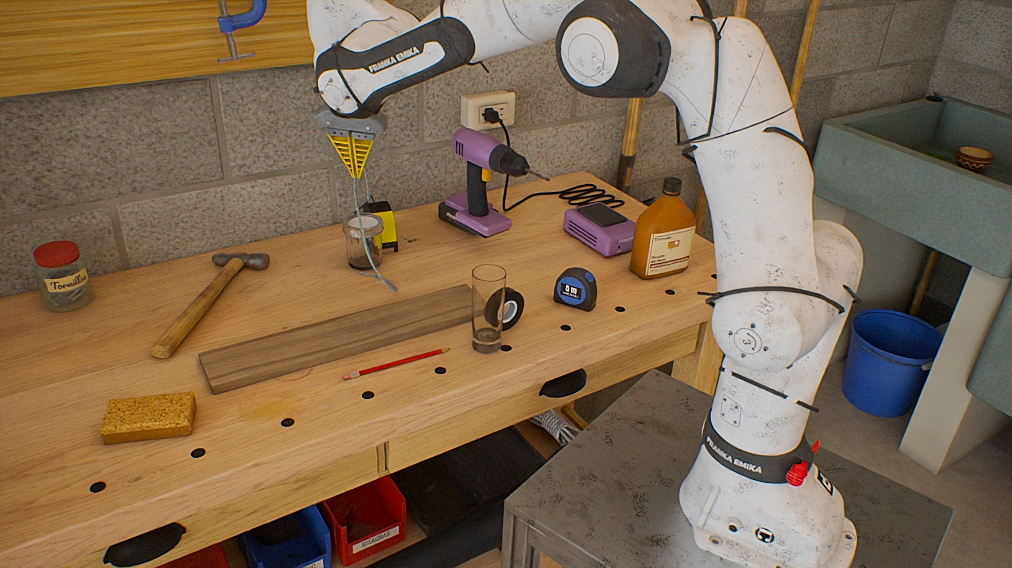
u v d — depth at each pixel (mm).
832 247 841
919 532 999
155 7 1210
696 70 772
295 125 1457
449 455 1885
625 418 1166
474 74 1625
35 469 970
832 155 2275
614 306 1374
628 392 1220
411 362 1202
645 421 1162
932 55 2579
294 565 1618
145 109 1298
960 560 2033
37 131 1224
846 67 2341
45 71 1167
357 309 1323
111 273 1384
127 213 1359
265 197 1490
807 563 921
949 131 2576
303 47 1369
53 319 1252
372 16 1043
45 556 891
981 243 1973
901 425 2500
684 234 1440
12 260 1289
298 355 1173
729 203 797
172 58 1257
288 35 1344
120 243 1377
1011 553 2062
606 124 1899
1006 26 2397
